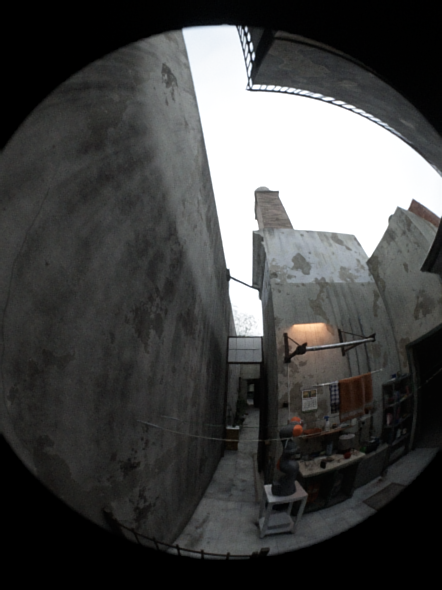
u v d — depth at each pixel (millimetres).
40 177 153
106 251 539
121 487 239
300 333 2381
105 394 451
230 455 2815
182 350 1333
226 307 4498
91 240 450
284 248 3425
